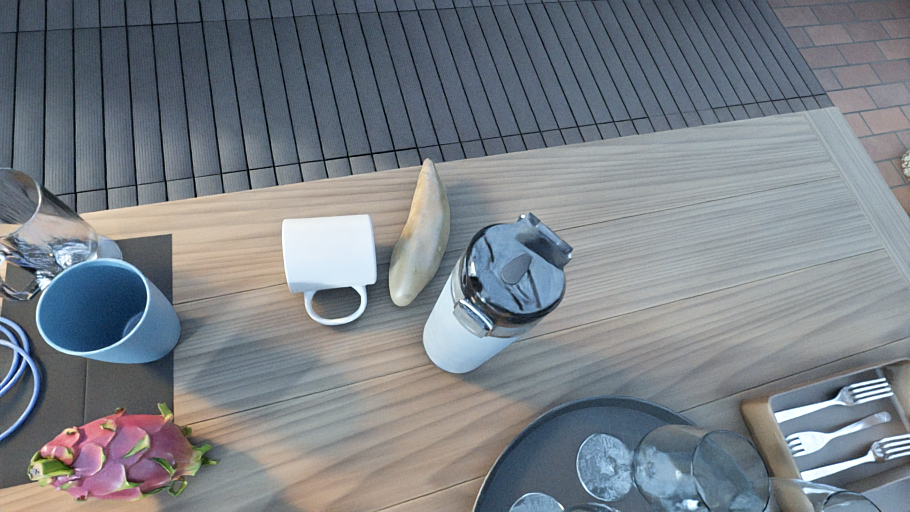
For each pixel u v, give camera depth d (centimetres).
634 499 52.2
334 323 52.8
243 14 161.9
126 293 47.3
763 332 63.5
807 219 72.2
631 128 173.3
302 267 48.5
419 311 56.3
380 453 49.9
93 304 45.1
